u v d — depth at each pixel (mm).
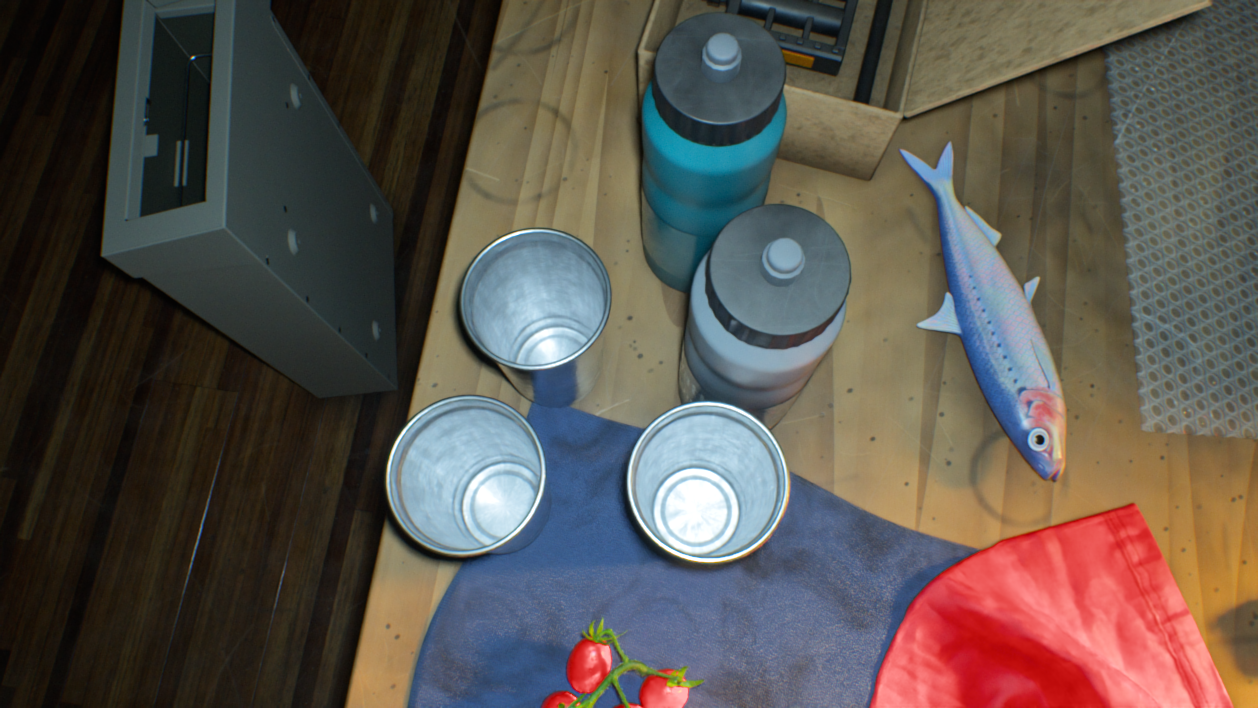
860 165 604
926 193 619
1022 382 542
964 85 501
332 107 1627
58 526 1407
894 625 534
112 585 1379
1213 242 607
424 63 1653
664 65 411
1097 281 599
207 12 1018
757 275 380
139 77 931
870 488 559
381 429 1450
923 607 529
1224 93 641
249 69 948
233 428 1452
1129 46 654
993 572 534
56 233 1558
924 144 630
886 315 593
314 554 1392
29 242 1554
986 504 556
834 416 573
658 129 434
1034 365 544
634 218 615
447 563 548
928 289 598
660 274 588
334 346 1225
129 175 894
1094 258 604
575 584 543
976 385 578
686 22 418
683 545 547
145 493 1421
